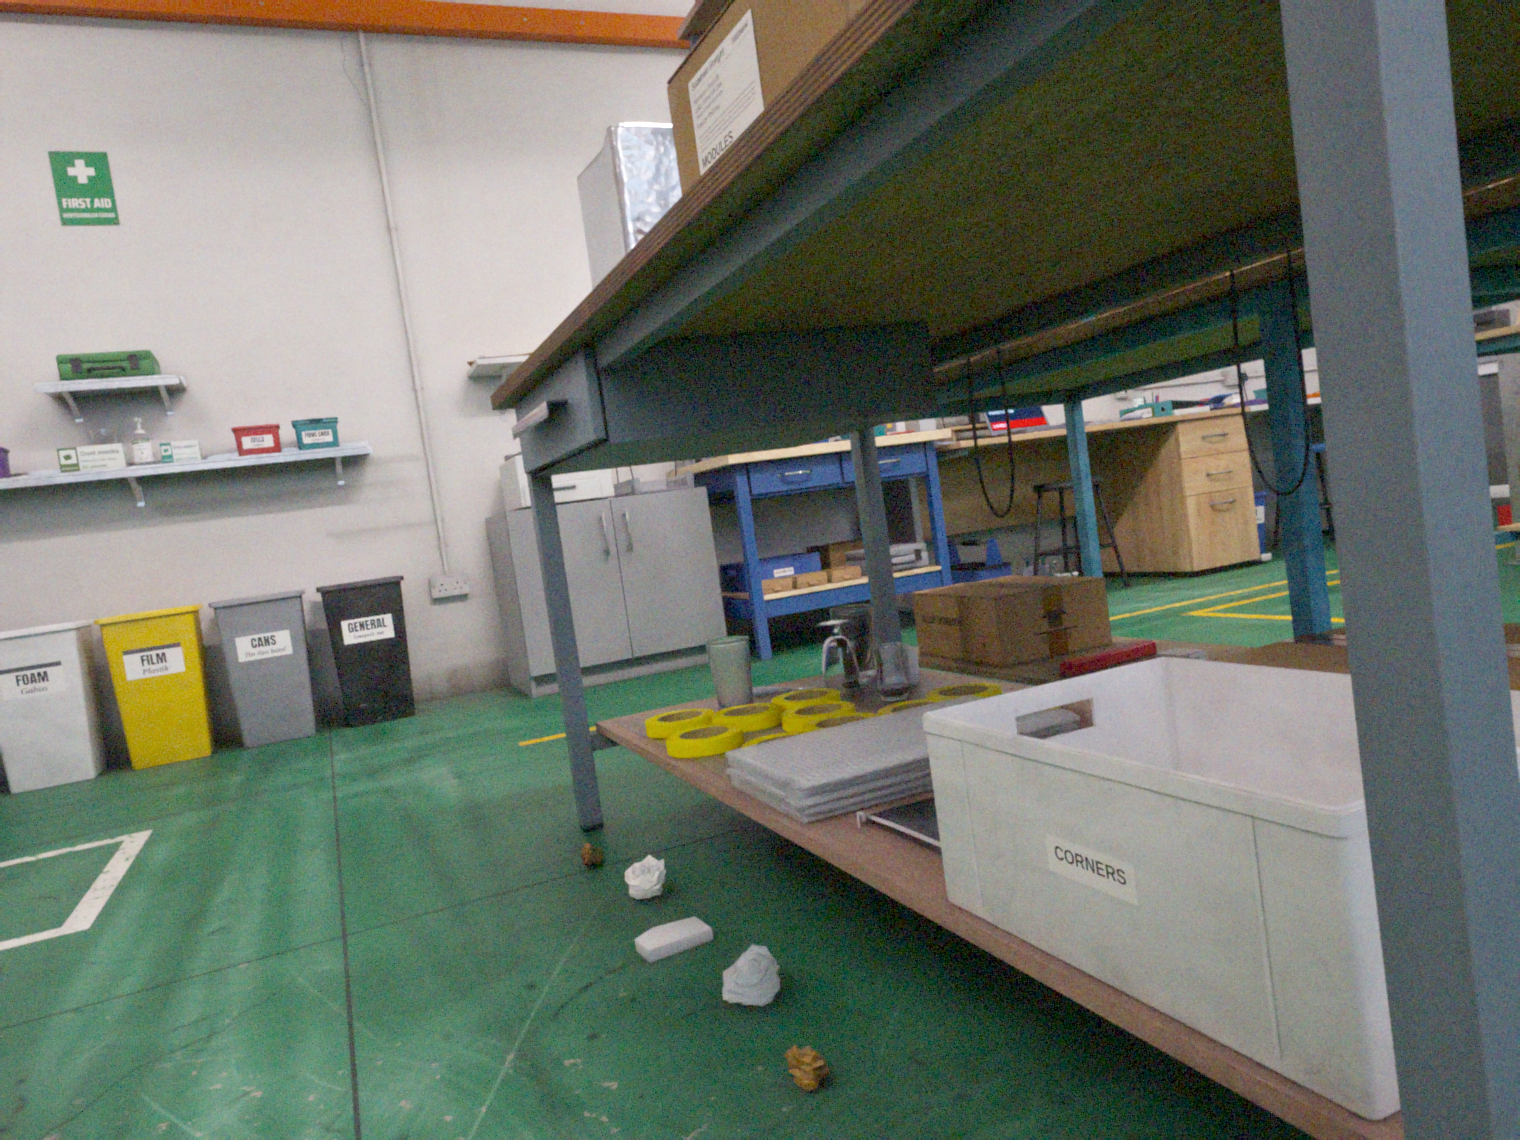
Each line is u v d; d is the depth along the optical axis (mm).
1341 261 417
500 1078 1117
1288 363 1413
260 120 3935
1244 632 3158
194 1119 1126
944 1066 1020
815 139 769
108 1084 1238
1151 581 4799
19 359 3642
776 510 4754
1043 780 761
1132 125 842
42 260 3668
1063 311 1603
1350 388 422
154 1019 1407
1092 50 679
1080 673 1967
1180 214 1176
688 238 987
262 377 3934
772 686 2171
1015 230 1140
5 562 3625
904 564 4233
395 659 3792
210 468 3651
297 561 3979
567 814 2149
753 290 1255
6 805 3177
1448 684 406
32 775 3374
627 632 3965
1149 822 666
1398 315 399
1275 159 1005
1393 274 399
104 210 3738
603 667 3974
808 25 828
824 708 1767
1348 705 834
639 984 1298
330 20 3960
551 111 4358
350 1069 1186
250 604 3599
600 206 1490
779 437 1806
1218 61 731
